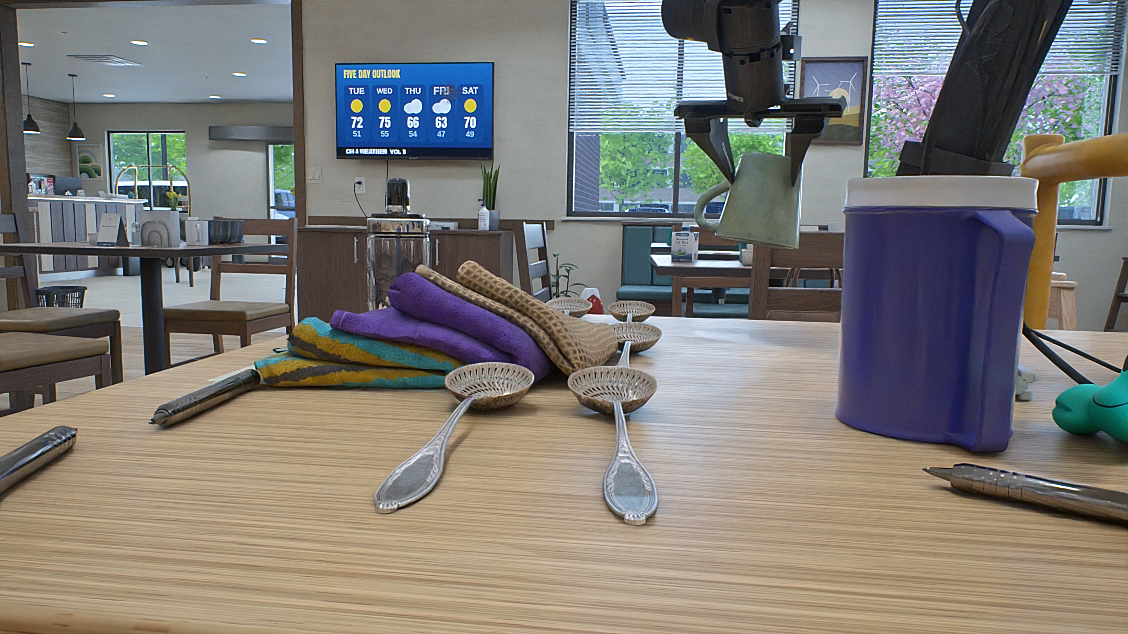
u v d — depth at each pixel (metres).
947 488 0.353
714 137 0.841
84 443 0.398
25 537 0.281
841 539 0.293
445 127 5.449
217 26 8.001
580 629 0.225
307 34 5.592
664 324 0.913
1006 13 0.574
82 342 2.525
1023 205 0.414
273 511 0.311
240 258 13.151
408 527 0.297
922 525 0.308
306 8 5.571
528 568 0.264
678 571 0.264
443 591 0.246
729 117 0.822
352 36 5.550
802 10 5.126
